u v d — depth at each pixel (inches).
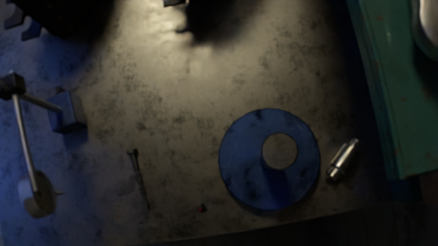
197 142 24.56
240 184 23.13
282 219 23.49
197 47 25.61
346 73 24.80
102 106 25.28
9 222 24.28
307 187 22.88
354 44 25.10
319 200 23.56
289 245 56.92
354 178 23.66
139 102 25.19
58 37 26.35
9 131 25.38
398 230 25.40
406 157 11.43
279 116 23.68
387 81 11.87
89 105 25.35
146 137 24.78
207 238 57.75
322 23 25.46
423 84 11.78
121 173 24.48
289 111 24.58
